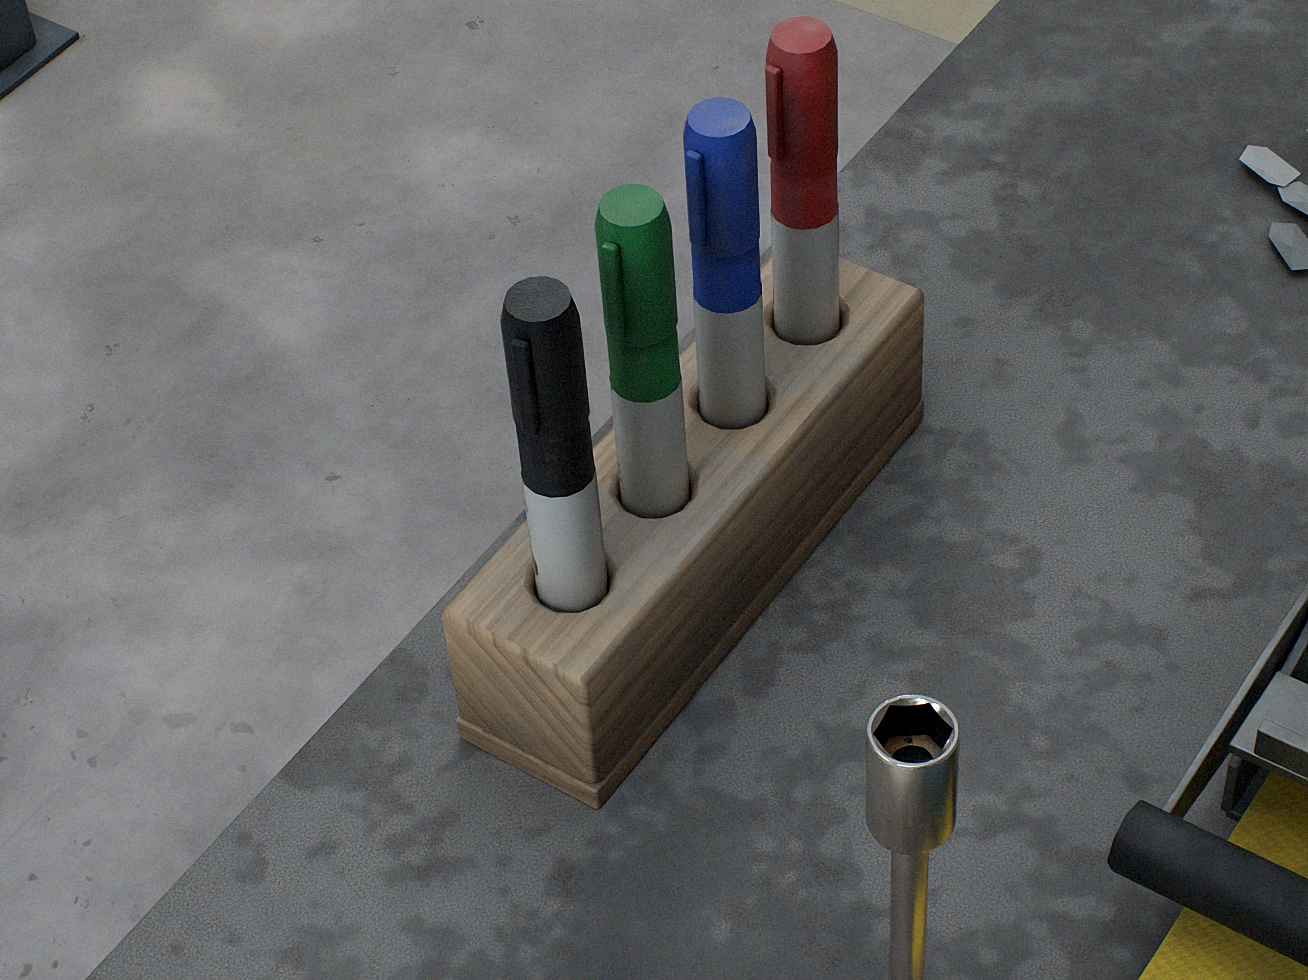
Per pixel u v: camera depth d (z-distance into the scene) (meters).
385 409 1.641
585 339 1.673
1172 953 0.606
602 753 0.647
